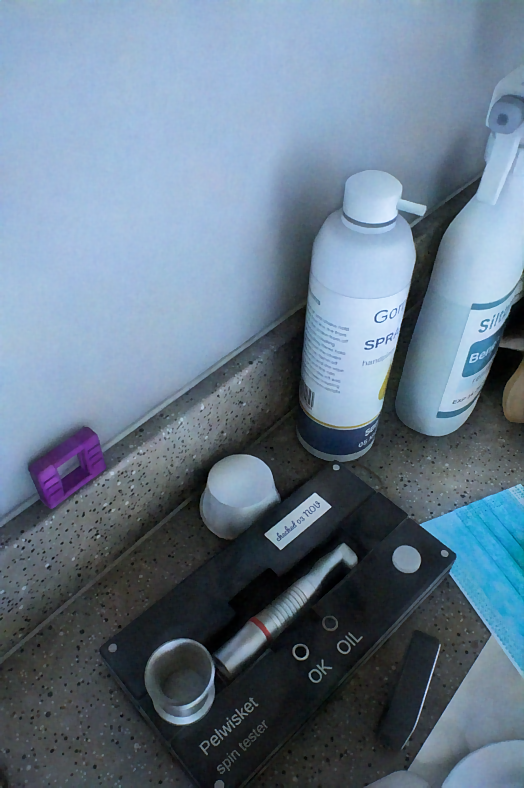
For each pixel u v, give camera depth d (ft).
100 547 1.371
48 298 1.006
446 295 1.421
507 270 1.352
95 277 1.059
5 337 0.980
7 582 1.184
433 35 1.481
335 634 1.241
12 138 0.828
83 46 0.838
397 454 1.679
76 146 0.906
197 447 1.475
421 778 0.860
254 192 1.267
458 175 2.008
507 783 1.129
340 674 1.190
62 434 1.194
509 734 1.208
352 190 1.181
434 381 1.575
